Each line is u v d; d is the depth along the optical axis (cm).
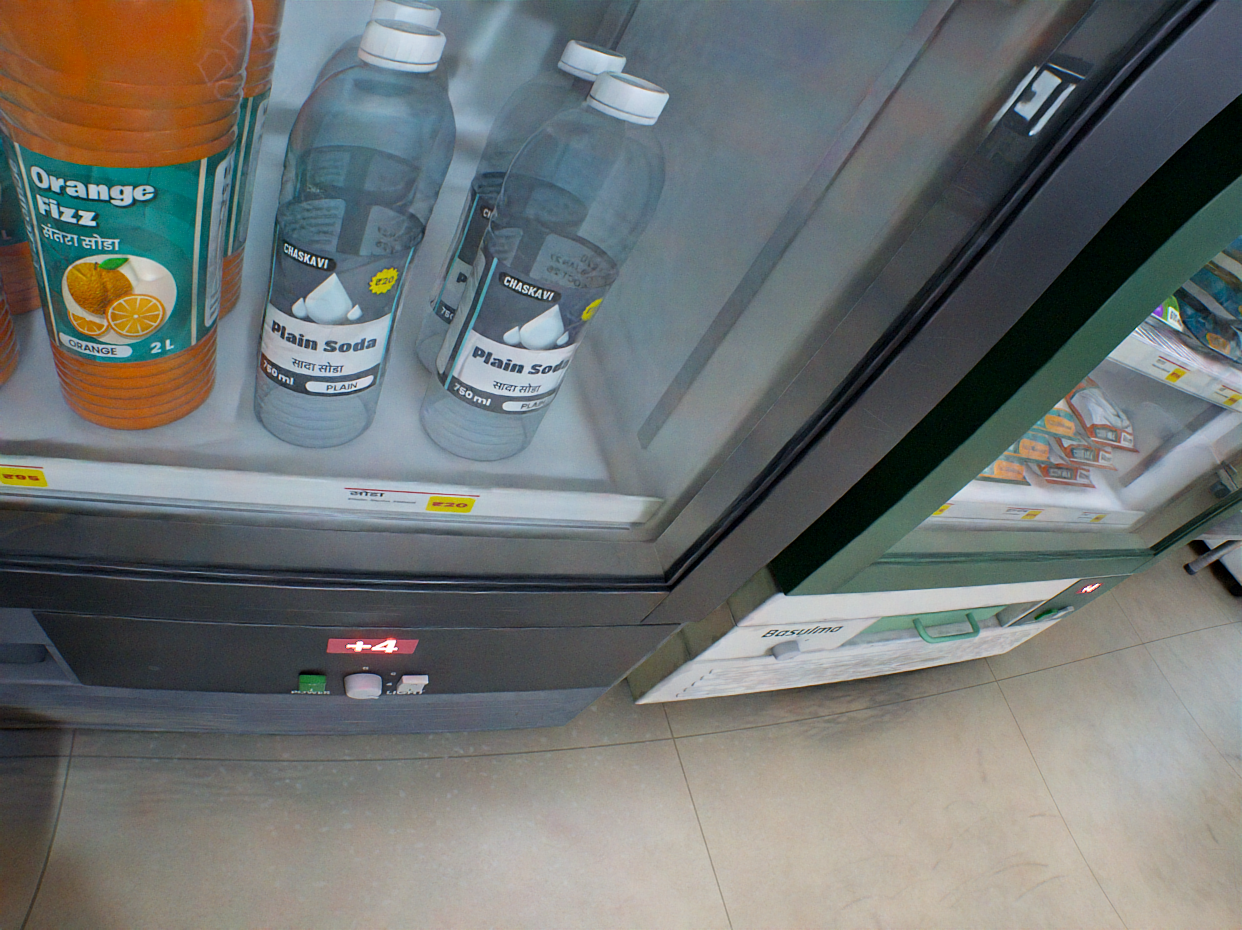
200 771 53.6
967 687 95.7
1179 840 87.0
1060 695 101.9
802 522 38.4
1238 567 156.3
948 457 39.7
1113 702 105.8
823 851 68.8
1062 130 19.5
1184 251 27.5
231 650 39.5
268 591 33.7
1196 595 151.0
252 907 46.9
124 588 30.9
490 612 40.2
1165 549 73.2
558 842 61.2
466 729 62.2
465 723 59.6
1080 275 31.3
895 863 70.0
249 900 47.2
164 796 50.6
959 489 43.6
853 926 62.6
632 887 59.8
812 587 52.0
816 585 51.9
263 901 47.6
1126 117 18.6
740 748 76.0
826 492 36.1
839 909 63.7
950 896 68.5
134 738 53.0
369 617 38.0
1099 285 30.3
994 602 71.2
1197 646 132.3
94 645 36.2
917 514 45.3
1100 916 72.7
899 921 64.4
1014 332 35.4
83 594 30.7
